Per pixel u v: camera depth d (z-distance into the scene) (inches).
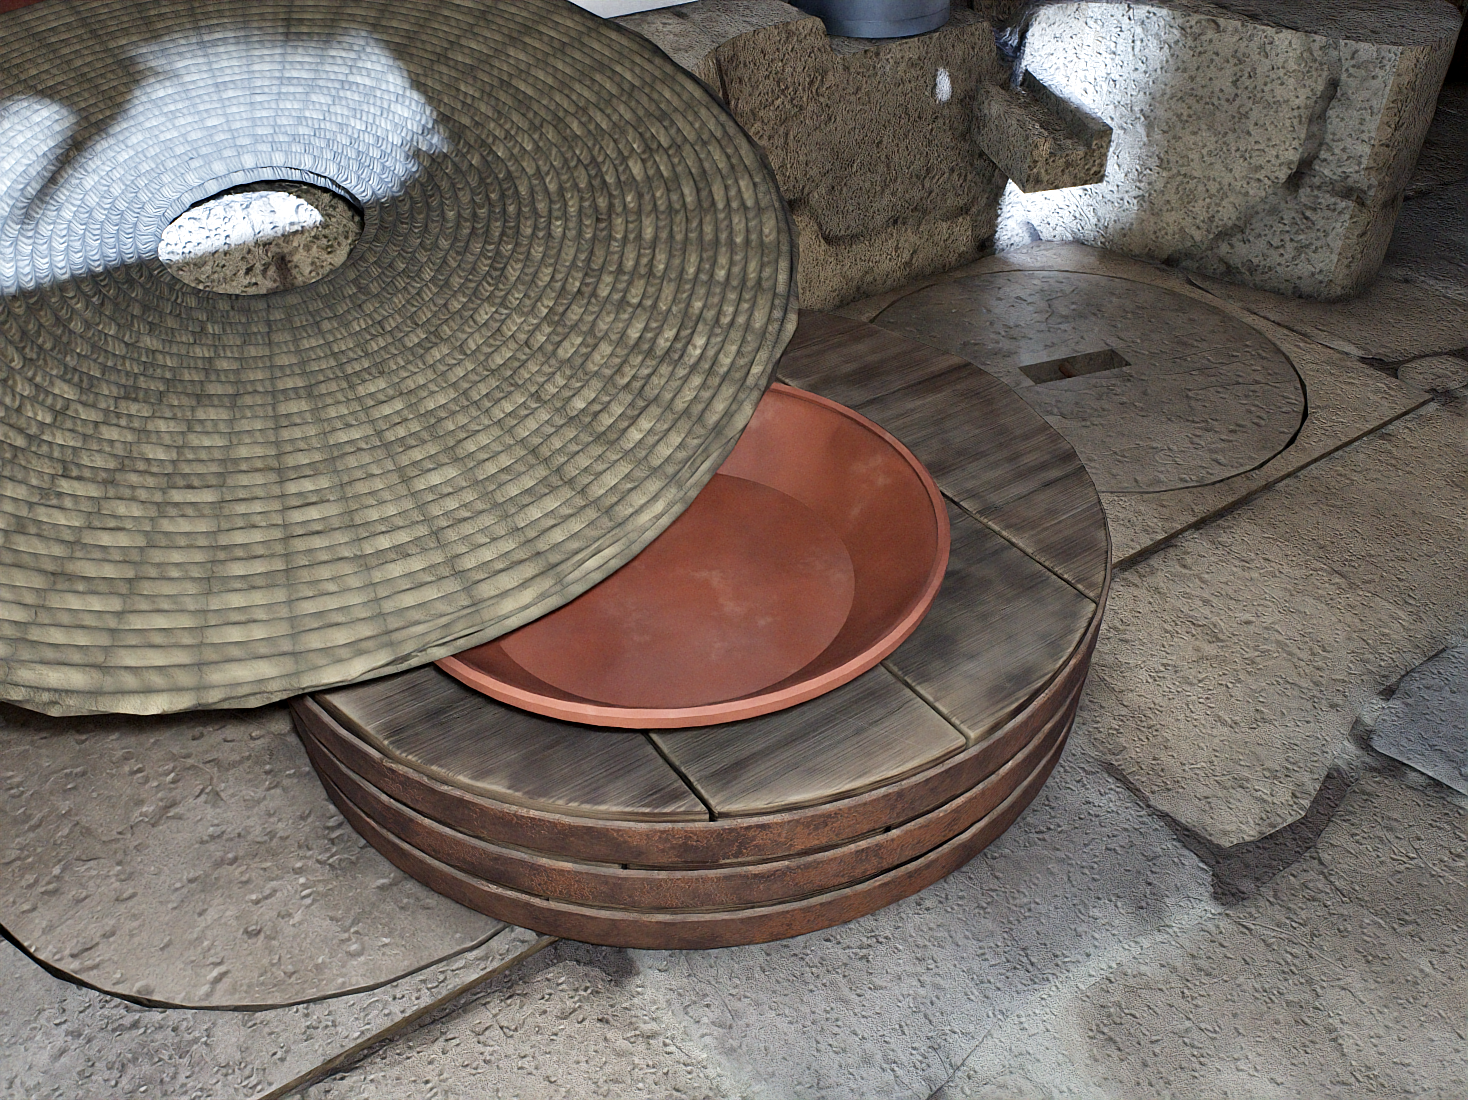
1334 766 32.89
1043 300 53.63
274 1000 27.49
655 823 24.95
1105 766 32.94
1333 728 33.84
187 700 23.09
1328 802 31.94
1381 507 41.80
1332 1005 27.28
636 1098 25.67
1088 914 29.19
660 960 28.29
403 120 34.64
